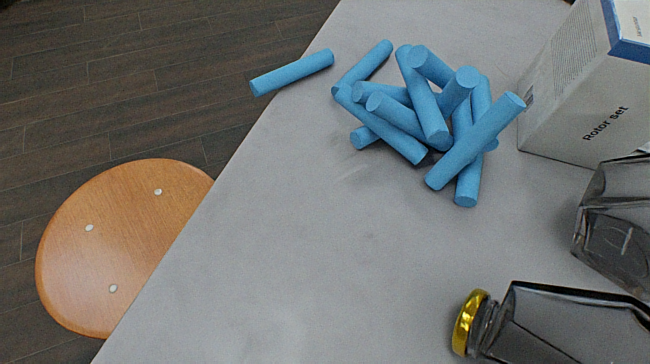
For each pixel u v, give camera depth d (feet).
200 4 5.767
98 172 4.030
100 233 1.913
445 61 1.388
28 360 3.018
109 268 1.816
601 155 1.073
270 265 0.934
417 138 1.081
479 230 1.012
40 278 1.767
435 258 0.962
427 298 0.905
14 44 5.102
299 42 5.362
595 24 0.895
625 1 0.851
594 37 0.883
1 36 5.183
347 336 0.851
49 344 3.091
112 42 5.200
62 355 3.051
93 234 1.907
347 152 1.137
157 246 1.889
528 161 1.148
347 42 1.423
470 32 1.492
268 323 0.859
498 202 1.063
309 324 0.861
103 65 4.941
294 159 1.114
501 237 1.003
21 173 3.982
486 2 1.615
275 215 1.011
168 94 4.700
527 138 1.113
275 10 5.759
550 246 0.994
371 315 0.878
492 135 0.893
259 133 1.163
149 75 4.872
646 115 0.910
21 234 3.607
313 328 0.857
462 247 0.982
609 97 0.900
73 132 4.312
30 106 4.501
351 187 1.069
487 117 0.881
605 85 0.875
